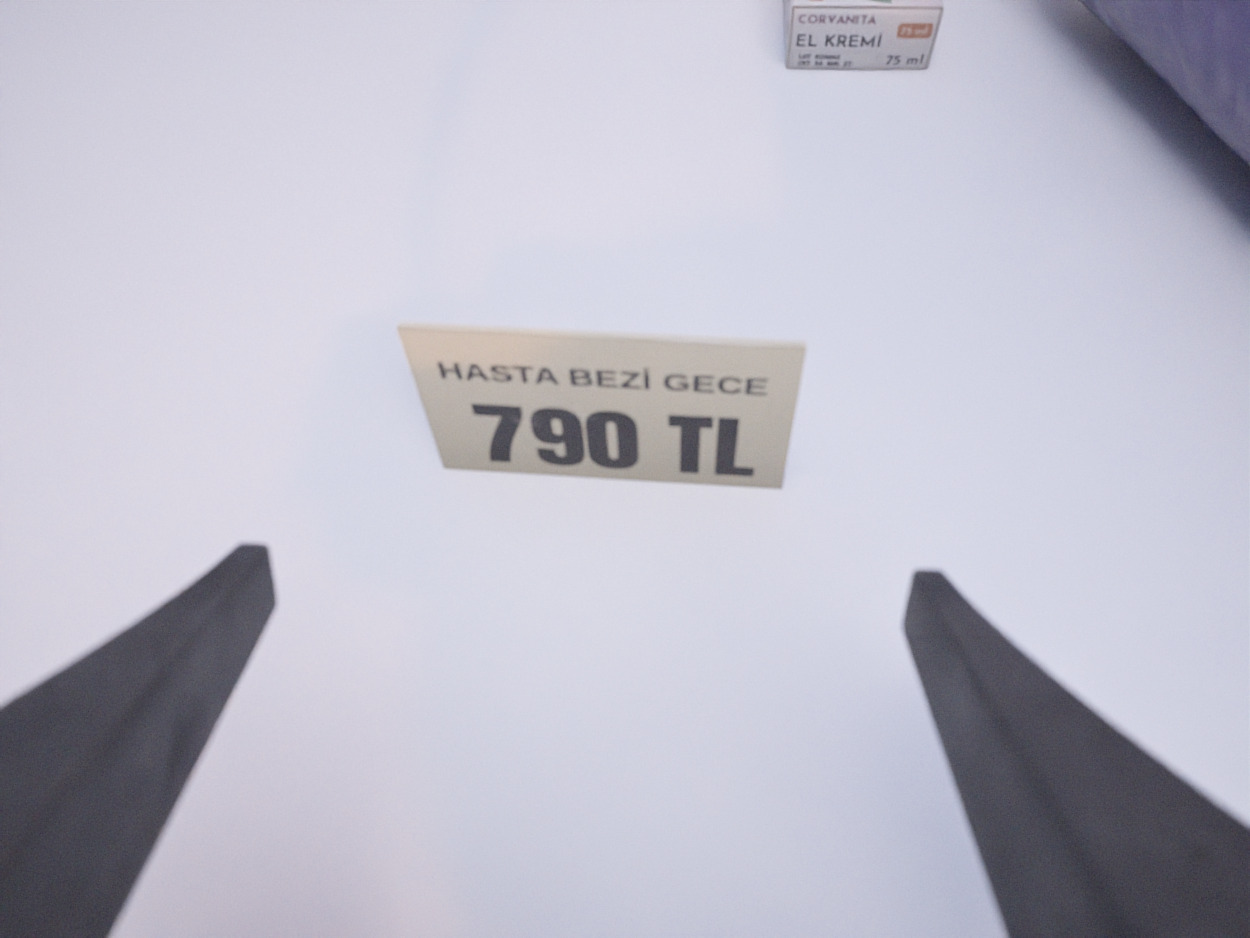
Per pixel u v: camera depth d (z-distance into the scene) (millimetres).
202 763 154
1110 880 71
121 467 189
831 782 149
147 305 214
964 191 227
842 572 170
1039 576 168
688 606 167
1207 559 169
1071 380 193
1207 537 172
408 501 182
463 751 154
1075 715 89
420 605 169
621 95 253
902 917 138
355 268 219
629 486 182
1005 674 95
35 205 235
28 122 255
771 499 179
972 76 253
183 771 96
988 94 248
